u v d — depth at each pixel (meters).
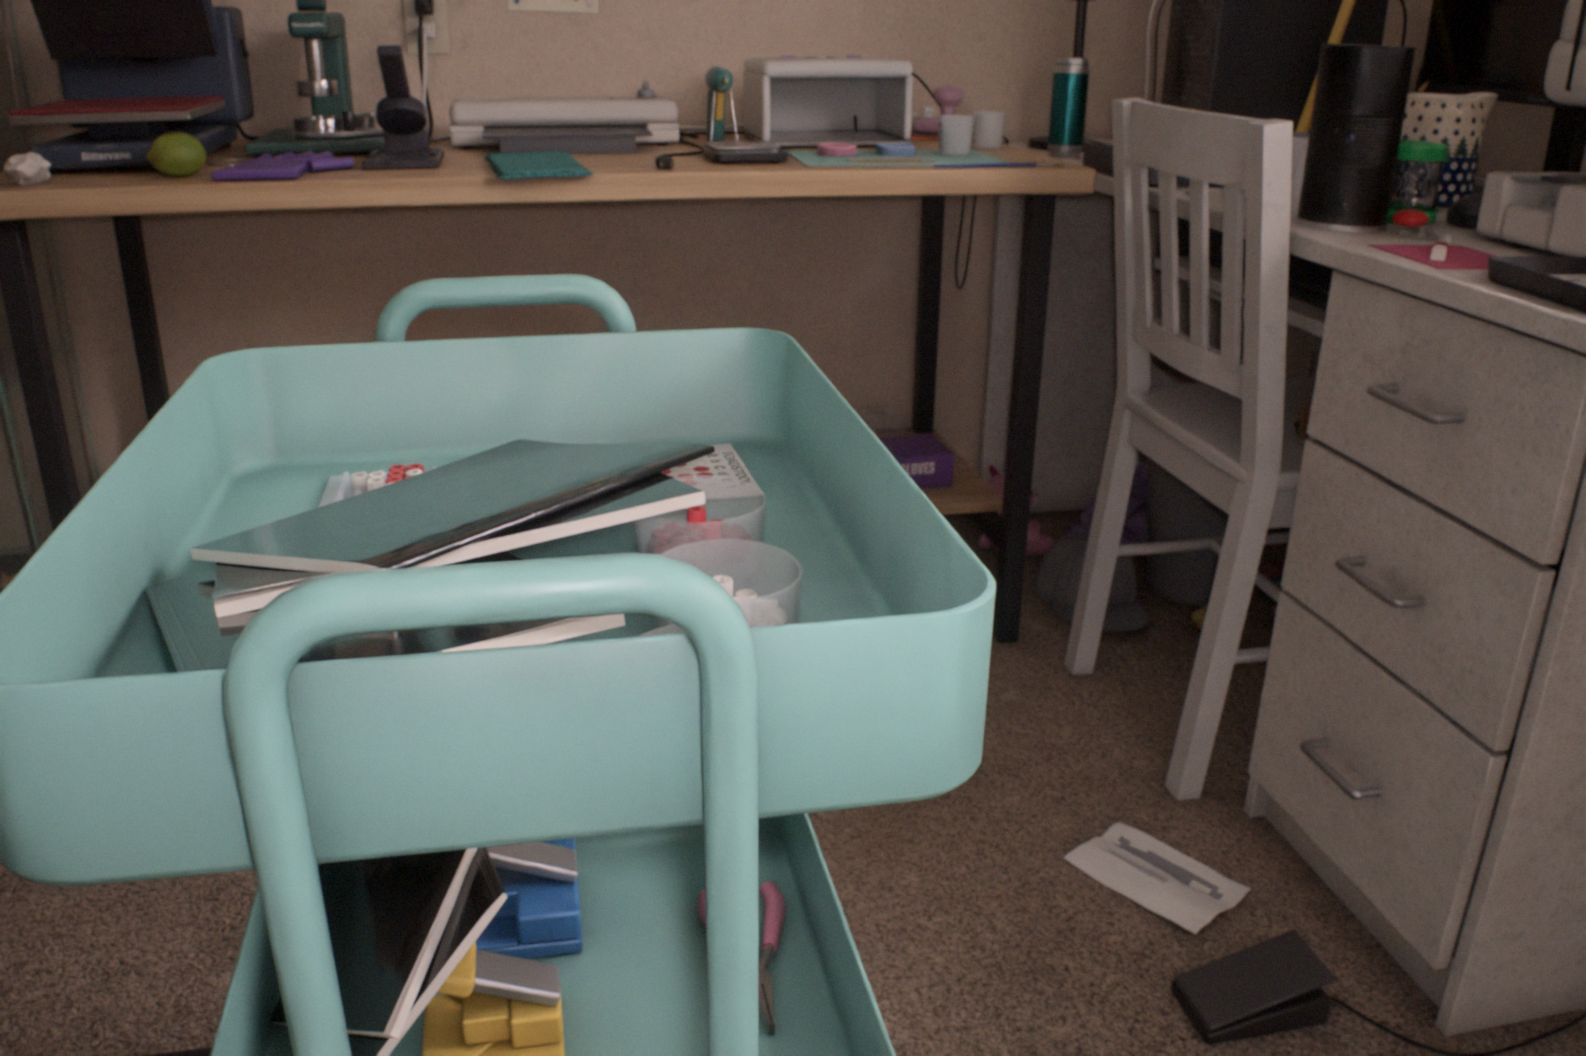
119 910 1.431
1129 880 1.497
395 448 0.770
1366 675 1.343
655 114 1.962
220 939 1.391
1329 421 1.380
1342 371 1.350
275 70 2.065
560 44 2.139
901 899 1.477
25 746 0.371
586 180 1.638
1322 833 1.441
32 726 0.369
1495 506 1.138
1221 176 1.443
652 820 0.424
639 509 0.564
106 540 0.525
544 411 0.780
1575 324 1.016
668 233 2.296
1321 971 1.279
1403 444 1.260
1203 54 1.970
